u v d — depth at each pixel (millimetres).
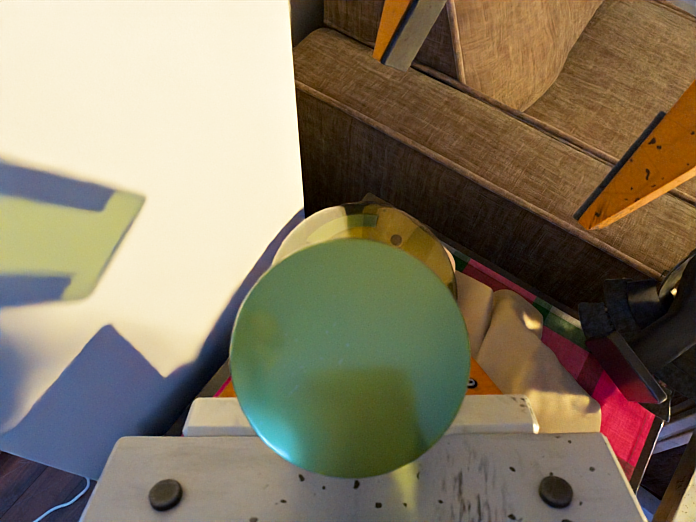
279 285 71
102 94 300
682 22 1216
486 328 583
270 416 71
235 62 387
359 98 767
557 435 110
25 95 260
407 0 161
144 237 404
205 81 370
